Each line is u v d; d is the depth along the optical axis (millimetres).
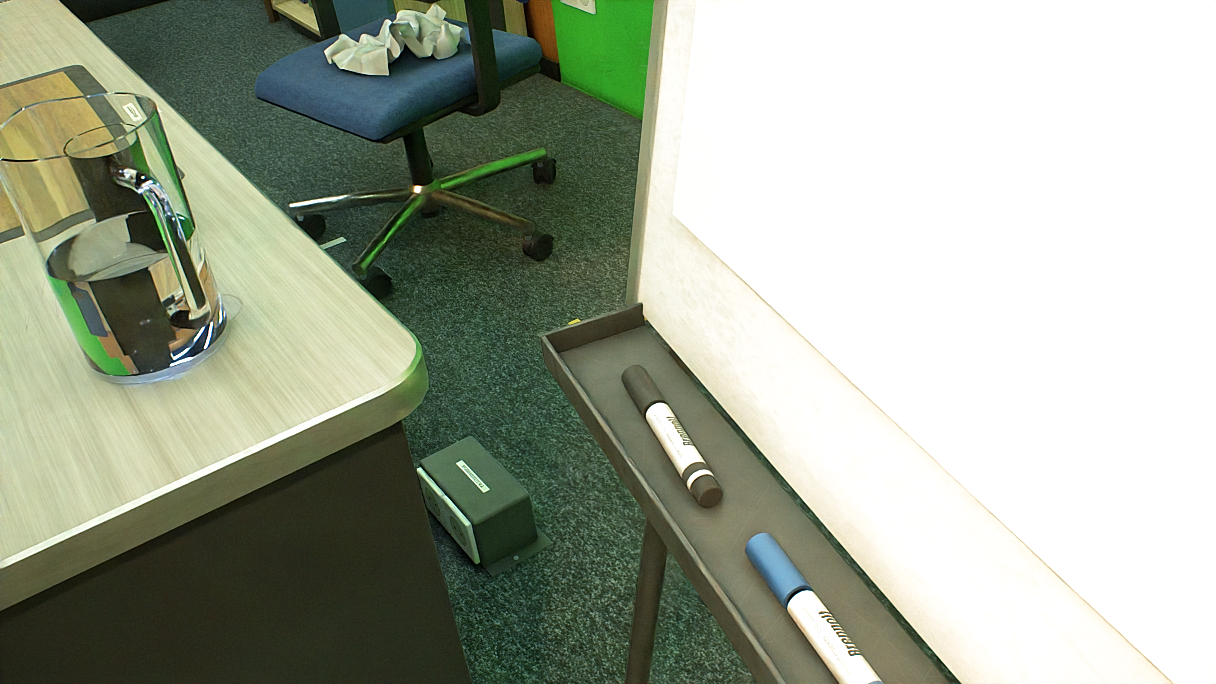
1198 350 368
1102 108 391
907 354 514
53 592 759
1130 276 390
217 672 871
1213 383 365
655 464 685
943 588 524
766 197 612
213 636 854
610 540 1713
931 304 493
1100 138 394
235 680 885
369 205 2758
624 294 2294
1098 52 390
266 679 903
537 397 2034
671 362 772
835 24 531
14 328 928
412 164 2494
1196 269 365
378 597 936
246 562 842
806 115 564
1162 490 390
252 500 821
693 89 674
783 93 581
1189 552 383
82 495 737
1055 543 442
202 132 3271
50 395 839
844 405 580
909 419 519
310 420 778
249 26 4082
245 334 882
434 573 962
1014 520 462
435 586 970
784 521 633
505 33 2387
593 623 1580
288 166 3005
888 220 513
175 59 3856
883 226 518
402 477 895
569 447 1907
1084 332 413
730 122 637
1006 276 447
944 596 524
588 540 1717
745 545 621
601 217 2581
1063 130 409
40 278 997
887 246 517
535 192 2723
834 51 534
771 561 587
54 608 765
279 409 794
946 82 464
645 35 2842
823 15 539
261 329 886
